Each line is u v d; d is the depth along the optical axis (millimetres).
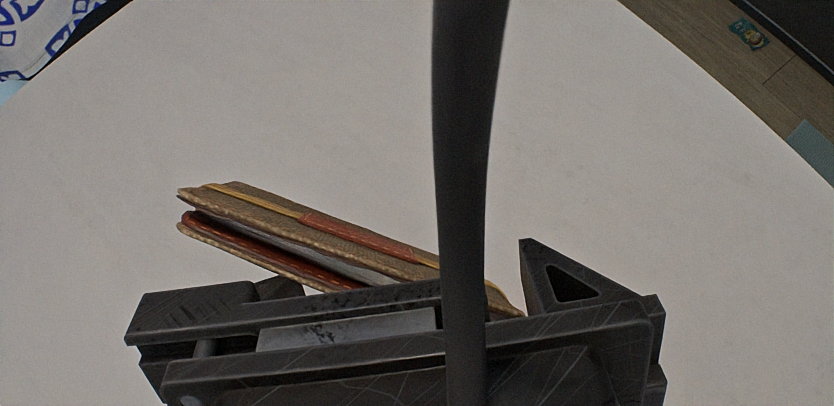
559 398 109
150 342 137
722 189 316
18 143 437
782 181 311
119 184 395
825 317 275
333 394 118
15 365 351
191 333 136
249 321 135
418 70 387
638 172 330
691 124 336
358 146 371
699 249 305
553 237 324
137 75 438
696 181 321
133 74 439
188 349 143
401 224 343
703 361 281
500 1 51
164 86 426
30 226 397
